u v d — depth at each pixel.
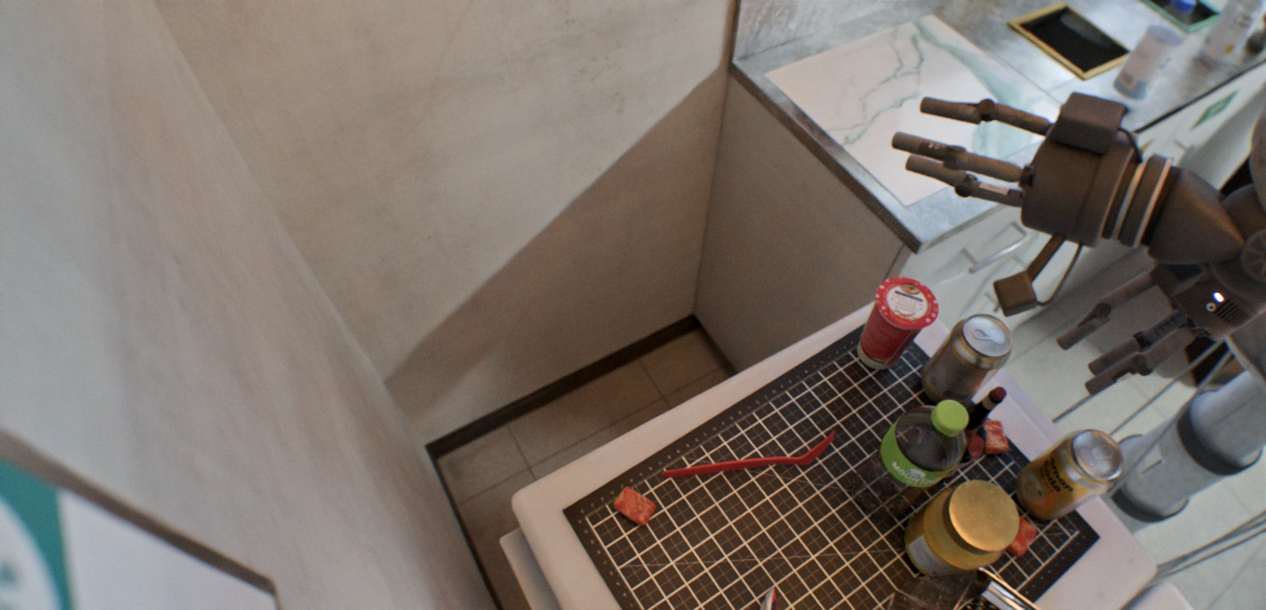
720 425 0.772
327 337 0.884
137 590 0.185
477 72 0.923
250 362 0.457
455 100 0.940
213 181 0.595
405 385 1.399
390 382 1.364
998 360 0.687
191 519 0.258
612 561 0.689
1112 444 0.629
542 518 0.717
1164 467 0.929
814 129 1.051
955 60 1.154
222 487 0.306
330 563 0.421
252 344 0.485
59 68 0.311
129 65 0.455
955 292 1.253
